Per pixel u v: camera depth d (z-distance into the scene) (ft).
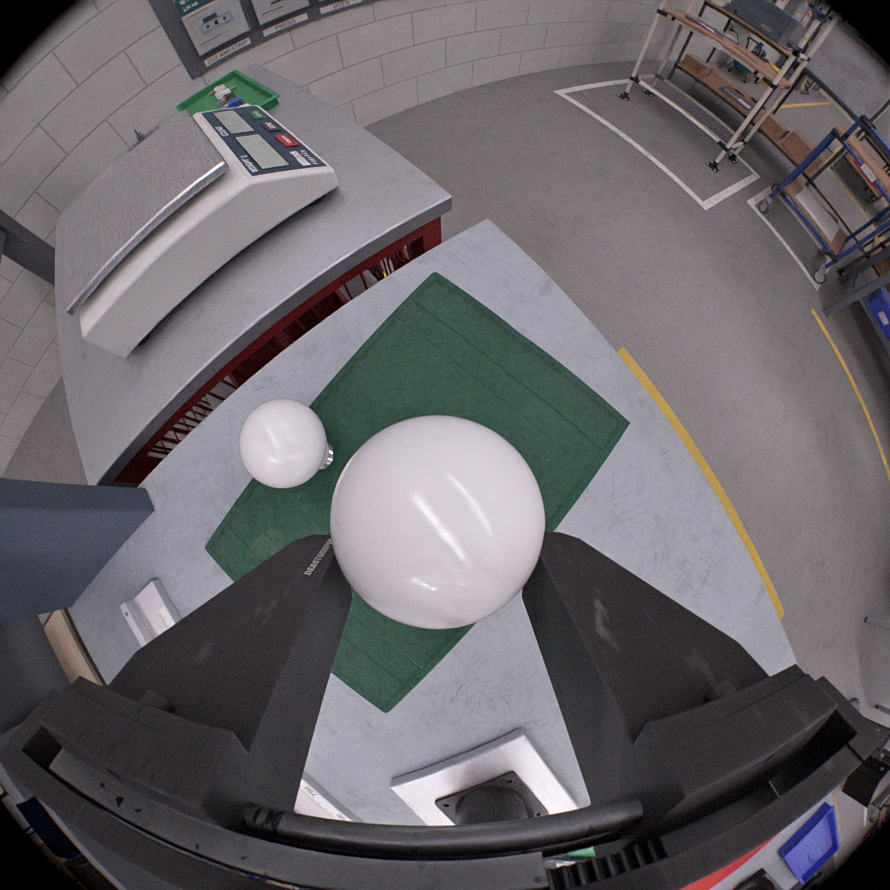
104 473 0.984
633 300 4.267
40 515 0.504
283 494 0.972
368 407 1.009
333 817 0.775
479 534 0.234
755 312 4.305
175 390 1.026
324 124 1.214
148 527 0.958
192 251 0.896
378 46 3.317
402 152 4.651
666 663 0.168
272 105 1.242
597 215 4.477
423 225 1.243
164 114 2.411
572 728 0.191
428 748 0.868
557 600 0.251
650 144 4.830
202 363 1.039
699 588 0.940
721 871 0.653
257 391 1.024
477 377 1.022
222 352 1.053
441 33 3.500
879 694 3.123
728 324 4.254
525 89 5.017
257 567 0.271
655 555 0.957
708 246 4.463
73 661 2.092
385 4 2.605
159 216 0.750
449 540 0.229
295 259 1.093
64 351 1.059
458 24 3.414
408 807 0.825
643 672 0.165
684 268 4.375
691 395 4.085
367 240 1.101
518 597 0.943
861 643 3.425
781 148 4.268
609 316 4.224
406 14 2.910
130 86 1.721
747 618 0.918
